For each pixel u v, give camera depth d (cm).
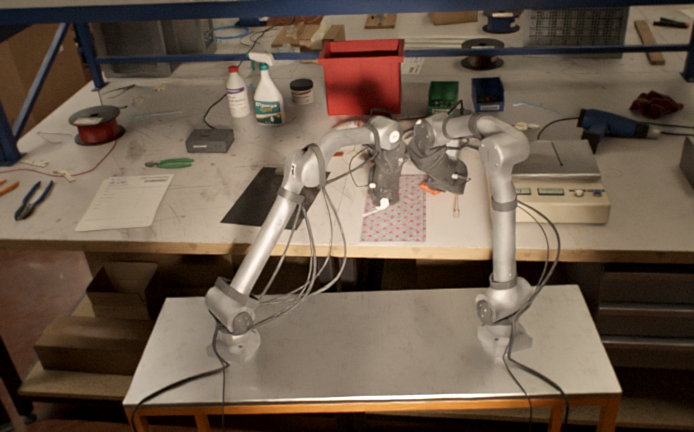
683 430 201.0
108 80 291.0
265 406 136.4
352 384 137.4
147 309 246.6
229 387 138.9
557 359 139.7
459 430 223.1
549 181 179.8
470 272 248.7
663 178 190.8
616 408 133.7
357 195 193.6
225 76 285.9
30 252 331.7
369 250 172.7
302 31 328.5
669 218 173.4
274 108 234.0
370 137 149.2
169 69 289.8
